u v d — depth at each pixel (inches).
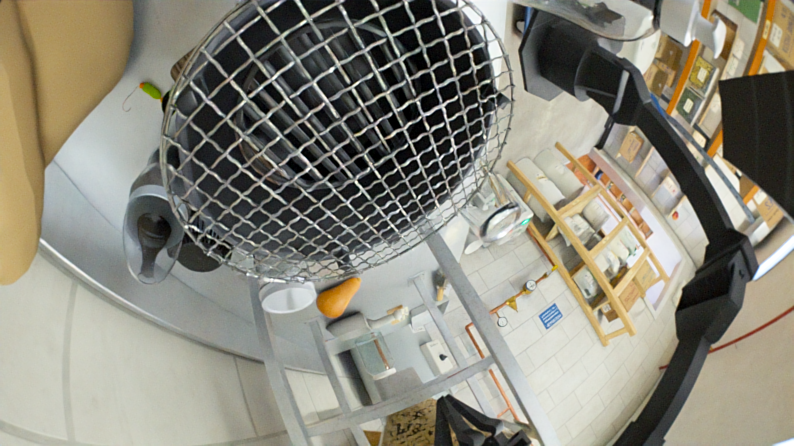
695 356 2.96
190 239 10.39
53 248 3.48
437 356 49.95
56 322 2.80
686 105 25.34
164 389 7.89
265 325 14.50
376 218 11.13
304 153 11.13
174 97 2.96
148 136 7.09
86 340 4.23
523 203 78.73
